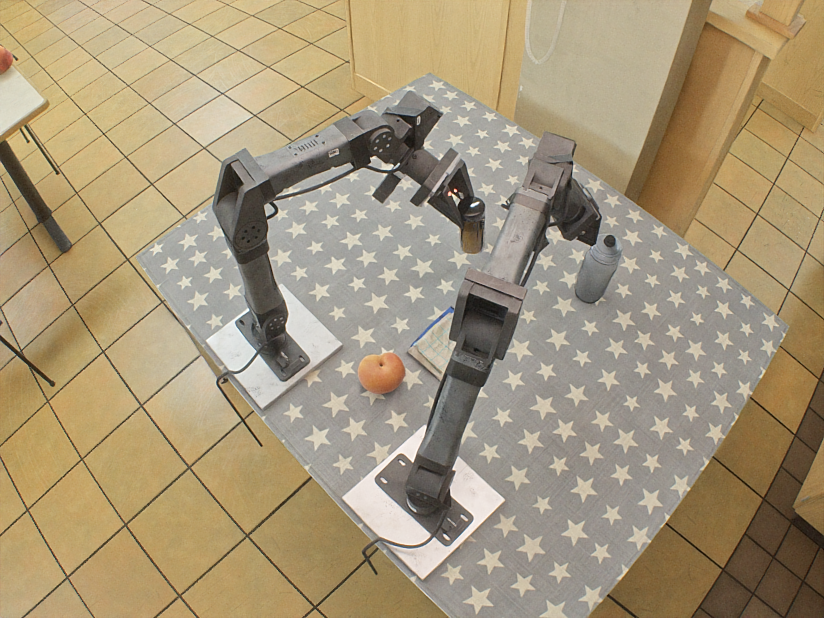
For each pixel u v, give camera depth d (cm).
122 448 178.4
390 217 138.2
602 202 141.5
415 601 155.1
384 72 251.3
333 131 86.5
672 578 155.3
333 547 163.7
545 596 92.7
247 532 165.4
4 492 166.3
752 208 237.9
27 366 194.0
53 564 154.4
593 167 167.2
